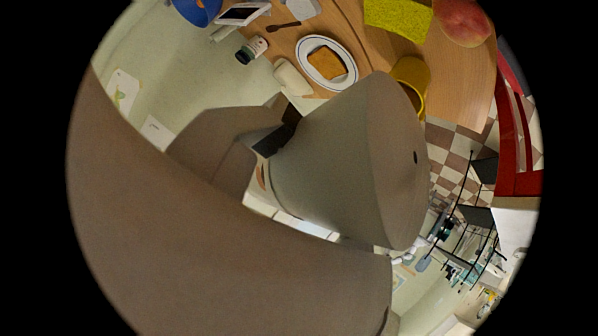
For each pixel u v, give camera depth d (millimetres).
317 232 1342
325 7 157
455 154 883
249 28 311
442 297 820
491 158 416
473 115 130
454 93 141
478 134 513
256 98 545
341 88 370
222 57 389
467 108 134
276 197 59
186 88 365
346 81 330
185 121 414
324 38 227
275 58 436
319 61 316
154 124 332
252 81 503
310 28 232
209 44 331
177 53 273
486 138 450
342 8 144
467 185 947
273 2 180
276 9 202
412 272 1926
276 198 59
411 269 1989
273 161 54
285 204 54
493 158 395
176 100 359
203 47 324
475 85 88
